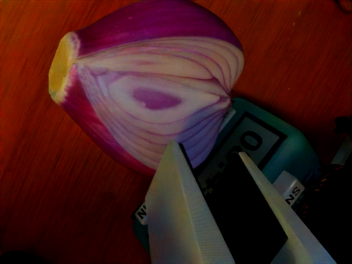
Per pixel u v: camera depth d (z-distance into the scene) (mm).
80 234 205
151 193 101
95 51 116
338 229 220
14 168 163
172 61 132
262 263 87
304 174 201
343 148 347
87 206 200
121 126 129
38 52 148
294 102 273
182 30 121
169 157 93
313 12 242
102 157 192
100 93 123
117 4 160
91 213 203
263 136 192
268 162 186
